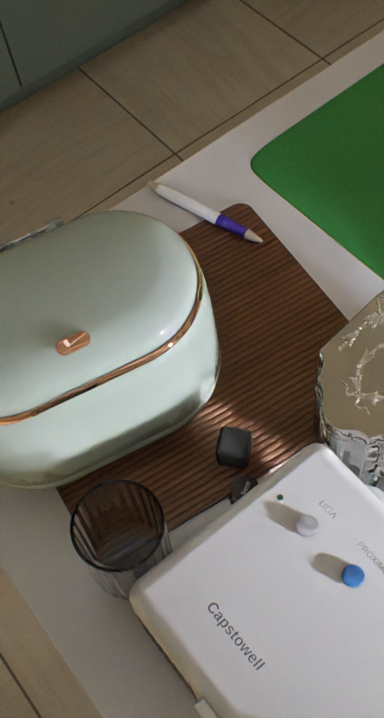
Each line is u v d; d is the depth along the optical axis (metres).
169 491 0.715
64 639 0.664
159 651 0.653
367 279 0.806
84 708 1.389
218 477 0.717
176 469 0.724
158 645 0.601
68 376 0.599
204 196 0.878
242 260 0.829
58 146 2.037
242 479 0.681
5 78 1.977
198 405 0.706
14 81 1.999
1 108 2.102
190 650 0.561
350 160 0.881
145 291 0.614
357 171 0.873
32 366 0.596
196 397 0.693
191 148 1.992
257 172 0.885
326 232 0.838
